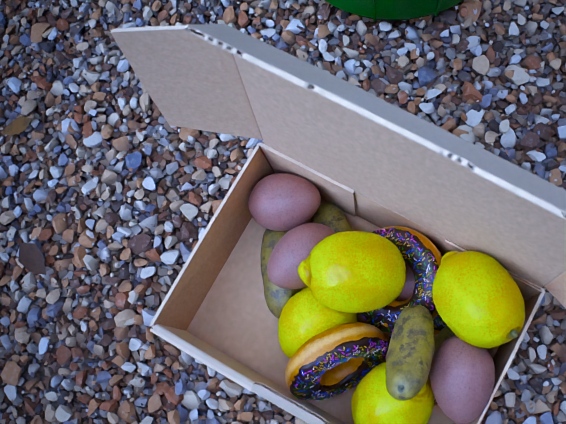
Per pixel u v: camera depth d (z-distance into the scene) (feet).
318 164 1.903
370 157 1.635
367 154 1.627
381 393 1.790
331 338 1.837
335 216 2.160
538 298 1.881
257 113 1.770
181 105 1.808
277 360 2.137
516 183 1.062
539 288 1.884
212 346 2.148
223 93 1.694
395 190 1.764
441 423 2.085
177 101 1.786
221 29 1.250
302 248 1.949
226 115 1.829
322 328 1.908
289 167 2.065
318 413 1.926
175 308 1.978
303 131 1.712
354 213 2.203
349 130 1.545
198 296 2.124
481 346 1.757
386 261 1.796
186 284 1.973
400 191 1.750
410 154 1.490
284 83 1.487
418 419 1.793
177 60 1.552
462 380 1.745
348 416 2.092
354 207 2.119
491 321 1.684
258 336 2.157
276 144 1.935
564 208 1.047
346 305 1.791
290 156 1.973
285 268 1.953
